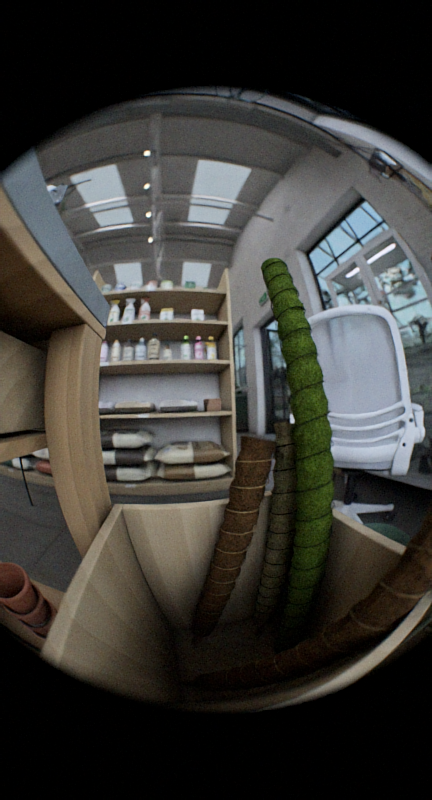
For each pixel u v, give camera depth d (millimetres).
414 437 373
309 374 191
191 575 218
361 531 121
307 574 132
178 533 220
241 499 200
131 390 1514
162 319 1290
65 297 117
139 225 3075
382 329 436
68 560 366
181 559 217
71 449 163
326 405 186
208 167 1395
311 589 122
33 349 142
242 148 850
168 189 1977
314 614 119
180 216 3111
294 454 220
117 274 5004
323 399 183
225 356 1444
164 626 157
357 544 118
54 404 160
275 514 217
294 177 1210
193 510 227
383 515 585
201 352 1337
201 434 1643
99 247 3634
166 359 1268
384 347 449
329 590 122
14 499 570
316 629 93
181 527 221
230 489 219
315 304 1925
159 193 1915
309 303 1945
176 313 1629
